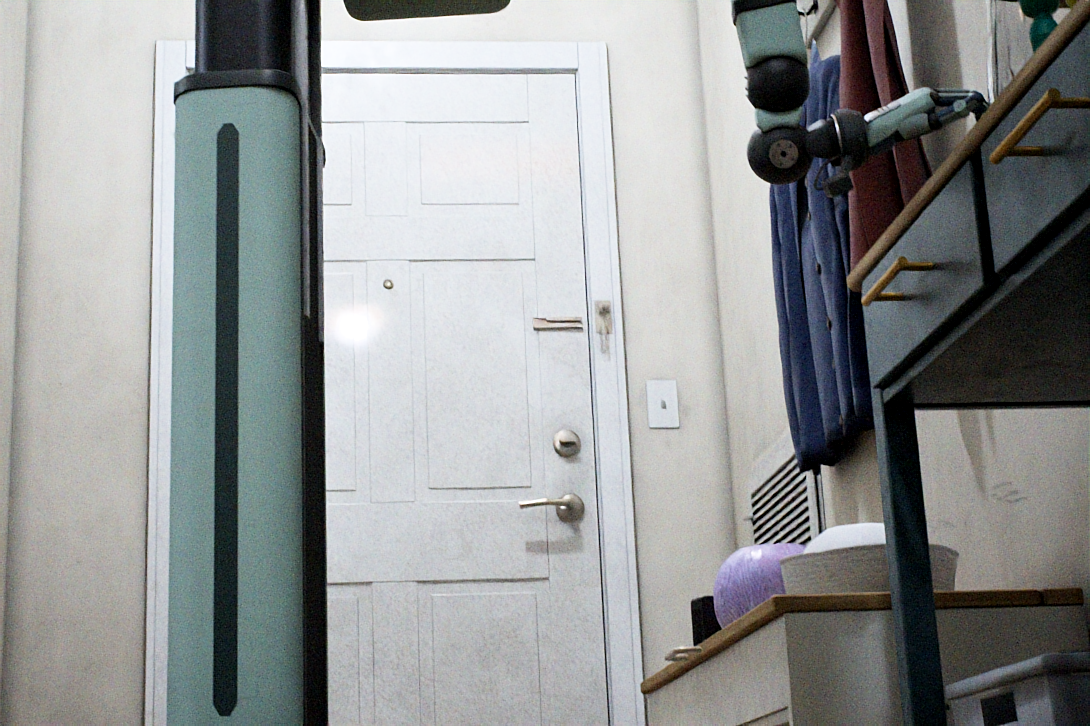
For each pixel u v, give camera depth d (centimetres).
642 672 402.9
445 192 433.0
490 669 402.3
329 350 419.7
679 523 414.9
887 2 276.7
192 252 154.5
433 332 423.0
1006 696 184.4
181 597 146.7
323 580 161.5
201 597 146.1
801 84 190.3
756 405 392.0
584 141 437.6
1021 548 240.6
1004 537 246.7
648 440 419.8
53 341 414.6
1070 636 215.2
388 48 440.1
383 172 432.9
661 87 445.2
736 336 410.8
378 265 426.3
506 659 403.2
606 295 427.1
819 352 312.1
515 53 442.6
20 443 407.4
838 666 211.9
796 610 213.5
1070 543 224.5
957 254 167.5
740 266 405.9
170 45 435.6
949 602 215.1
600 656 404.9
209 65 160.7
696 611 277.1
